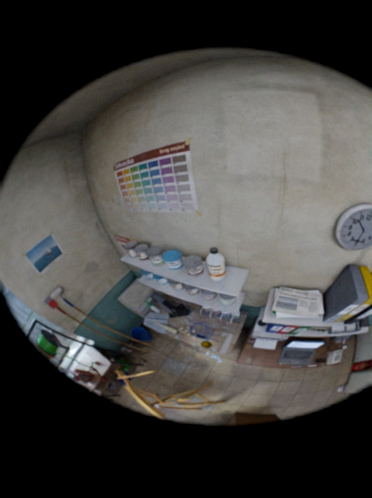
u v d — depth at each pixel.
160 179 0.631
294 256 0.685
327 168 0.382
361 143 0.246
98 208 1.010
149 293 1.438
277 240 0.658
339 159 0.337
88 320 0.855
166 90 0.259
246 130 0.382
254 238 0.693
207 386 0.751
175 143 0.483
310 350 0.843
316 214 0.514
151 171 0.612
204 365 1.191
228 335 1.056
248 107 0.305
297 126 0.312
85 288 0.946
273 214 0.582
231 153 0.465
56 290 0.572
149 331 1.674
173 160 0.544
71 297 0.745
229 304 0.937
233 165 0.497
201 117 0.374
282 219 0.583
